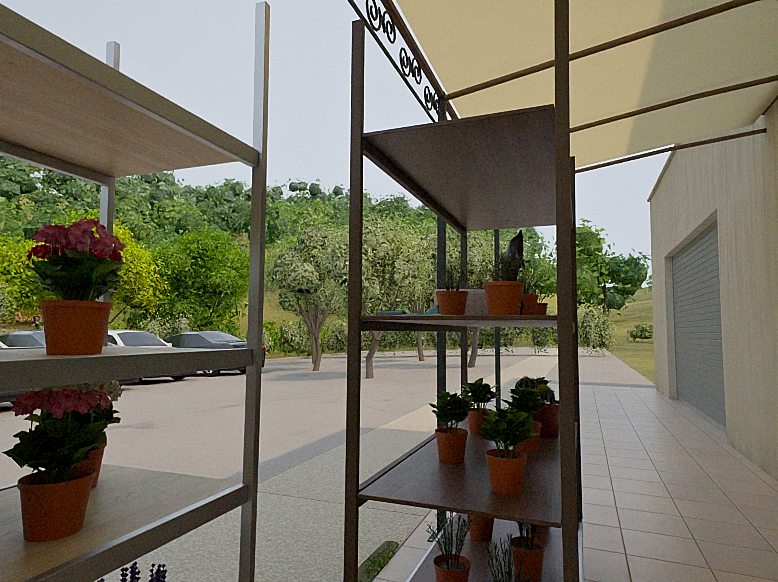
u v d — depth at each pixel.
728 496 3.247
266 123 1.295
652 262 9.507
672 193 7.357
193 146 1.218
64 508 0.916
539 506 1.205
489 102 2.854
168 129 1.118
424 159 1.520
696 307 6.475
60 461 0.912
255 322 1.246
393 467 1.528
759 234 3.843
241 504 1.193
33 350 1.149
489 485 1.361
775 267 3.544
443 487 1.339
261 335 1.256
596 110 3.143
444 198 1.960
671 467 3.911
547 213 2.197
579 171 4.130
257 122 1.287
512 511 1.168
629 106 3.151
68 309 0.939
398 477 1.425
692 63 2.735
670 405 7.287
